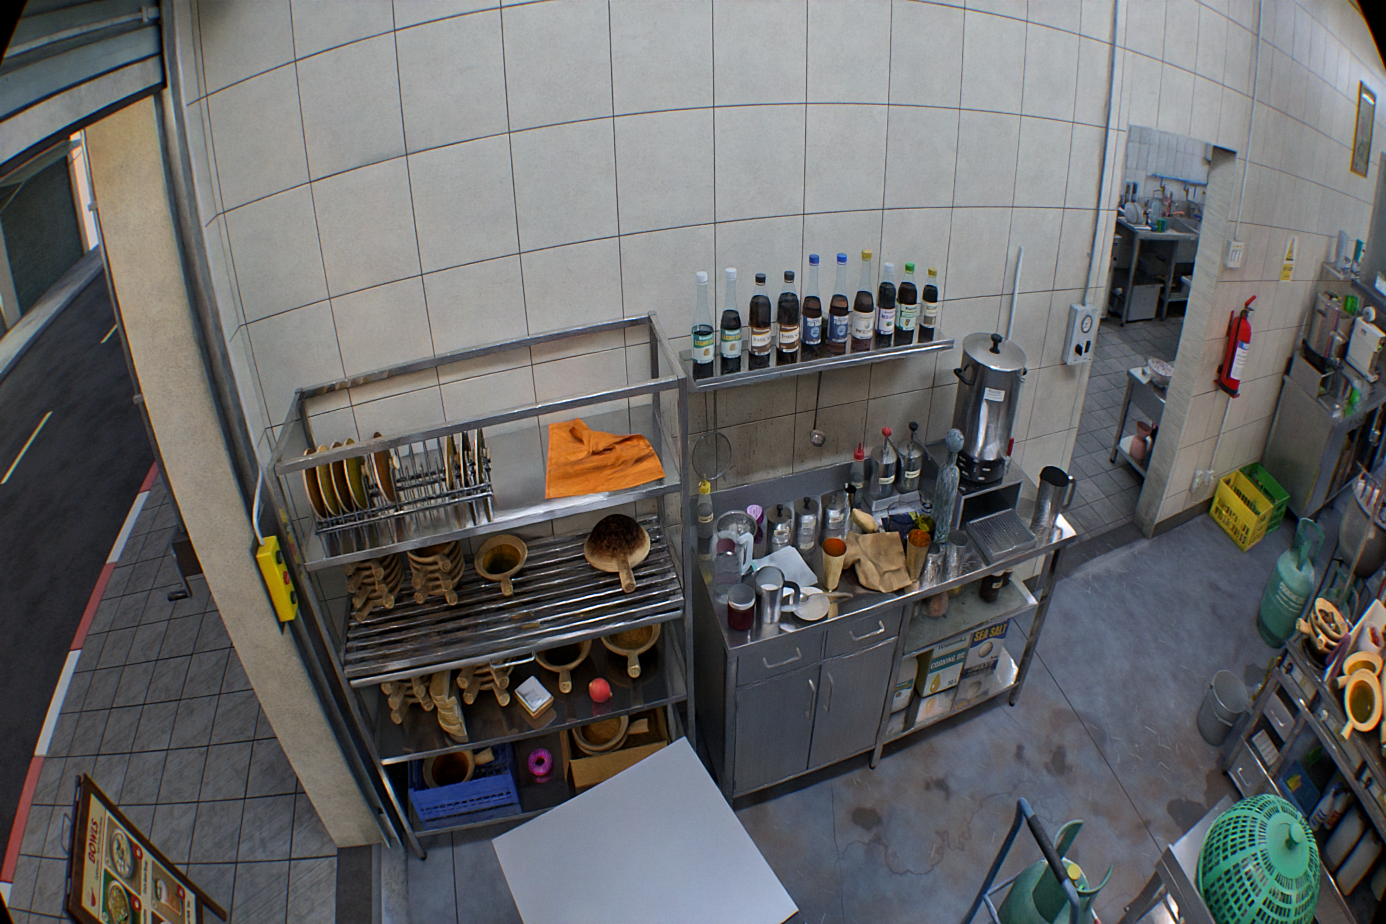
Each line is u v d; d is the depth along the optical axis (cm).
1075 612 332.7
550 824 167.8
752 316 208.1
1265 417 368.6
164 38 107.3
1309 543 261.2
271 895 223.1
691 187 200.9
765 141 200.2
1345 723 167.7
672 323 219.6
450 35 160.7
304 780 223.5
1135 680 294.2
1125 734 272.1
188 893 191.7
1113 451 427.4
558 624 210.6
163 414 150.1
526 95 175.0
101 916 133.3
